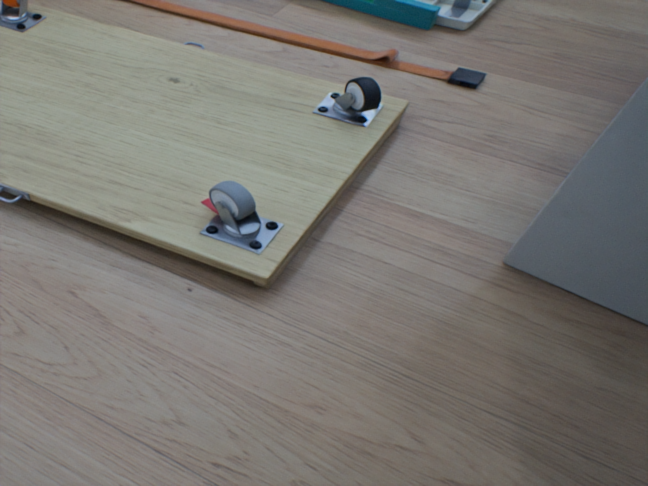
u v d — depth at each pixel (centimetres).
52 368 67.5
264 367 67.2
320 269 75.7
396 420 63.4
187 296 73.3
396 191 84.1
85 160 83.3
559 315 71.2
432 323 70.6
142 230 75.1
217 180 80.5
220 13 113.7
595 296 71.3
